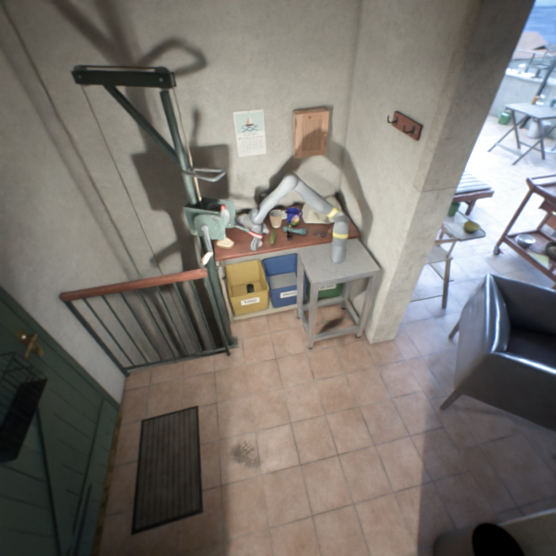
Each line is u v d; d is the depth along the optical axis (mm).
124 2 1496
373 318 2259
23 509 1182
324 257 2024
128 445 1925
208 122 1951
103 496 1726
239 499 1695
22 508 1178
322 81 1930
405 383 2154
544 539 1094
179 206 2310
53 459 1369
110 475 1804
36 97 1676
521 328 1902
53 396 1463
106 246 2341
